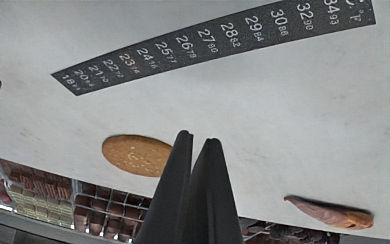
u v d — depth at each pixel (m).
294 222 0.293
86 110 0.176
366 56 0.117
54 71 0.151
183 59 0.133
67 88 0.160
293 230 0.587
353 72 0.126
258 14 0.109
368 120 0.151
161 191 0.064
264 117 0.161
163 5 0.112
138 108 0.168
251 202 0.260
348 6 0.100
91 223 0.661
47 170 0.264
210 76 0.141
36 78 0.157
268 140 0.178
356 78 0.128
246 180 0.225
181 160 0.070
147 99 0.161
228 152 0.195
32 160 0.251
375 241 0.598
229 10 0.110
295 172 0.206
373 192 0.220
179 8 0.112
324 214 0.243
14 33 0.131
